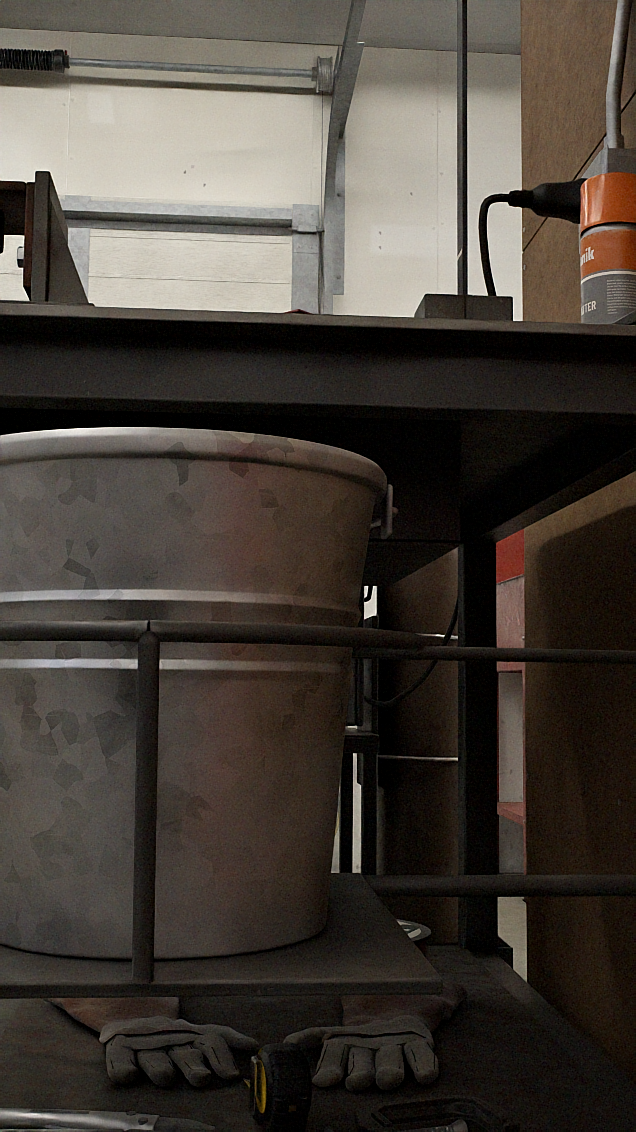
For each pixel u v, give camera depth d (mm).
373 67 4152
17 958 612
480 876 917
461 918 1805
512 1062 1239
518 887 912
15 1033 1324
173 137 4072
